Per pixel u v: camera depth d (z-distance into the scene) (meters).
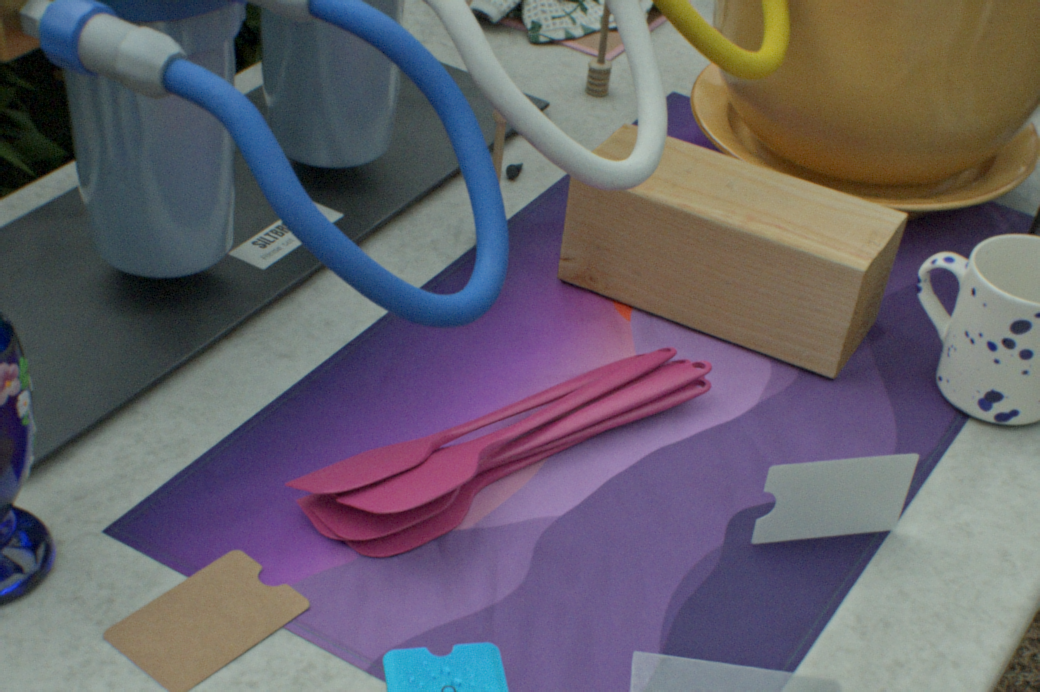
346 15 0.822
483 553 0.905
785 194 1.066
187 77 0.749
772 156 1.230
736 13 1.151
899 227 1.053
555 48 1.401
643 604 0.885
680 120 1.319
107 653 0.825
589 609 0.879
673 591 0.895
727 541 0.931
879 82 1.099
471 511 0.931
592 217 1.077
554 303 1.102
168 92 0.762
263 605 0.857
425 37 1.394
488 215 0.829
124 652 0.826
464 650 0.845
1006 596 0.919
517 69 1.364
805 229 1.032
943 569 0.931
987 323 0.996
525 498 0.944
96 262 1.071
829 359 1.049
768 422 1.021
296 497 0.927
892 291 1.151
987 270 1.042
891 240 1.045
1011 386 1.013
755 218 1.037
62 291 1.043
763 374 1.060
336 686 0.821
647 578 0.902
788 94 1.135
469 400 1.011
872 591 0.911
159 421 0.969
